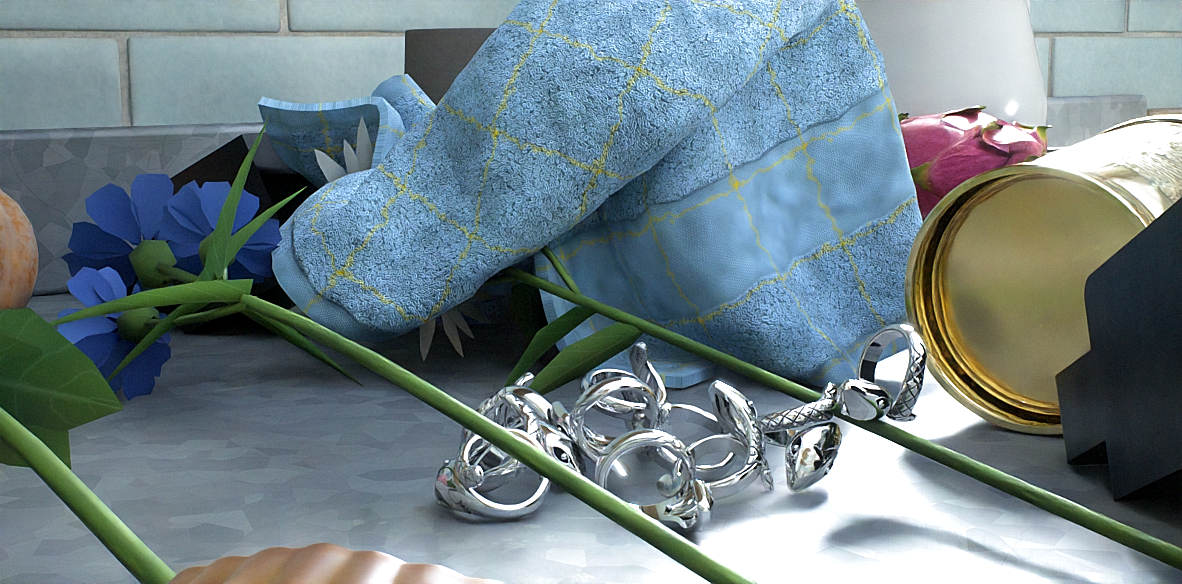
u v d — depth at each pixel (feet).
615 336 1.501
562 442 1.242
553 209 1.568
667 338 1.462
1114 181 1.404
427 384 1.126
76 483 0.926
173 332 1.963
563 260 1.705
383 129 1.778
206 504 1.219
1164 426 1.130
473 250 1.583
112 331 1.575
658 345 1.745
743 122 1.643
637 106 1.535
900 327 1.235
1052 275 1.427
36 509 1.208
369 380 1.673
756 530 1.146
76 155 2.257
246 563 0.395
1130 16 3.625
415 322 1.608
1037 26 3.454
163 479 1.290
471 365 1.749
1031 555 1.087
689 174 1.593
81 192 2.267
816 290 1.663
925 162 2.089
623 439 1.134
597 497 0.971
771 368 1.617
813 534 1.136
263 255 1.656
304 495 1.242
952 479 1.279
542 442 1.242
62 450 1.241
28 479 1.292
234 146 1.874
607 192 1.586
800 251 1.664
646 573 1.053
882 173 1.672
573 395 1.595
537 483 1.273
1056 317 1.431
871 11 2.593
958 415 1.501
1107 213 1.390
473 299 1.755
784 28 1.599
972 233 1.464
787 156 1.666
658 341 1.747
